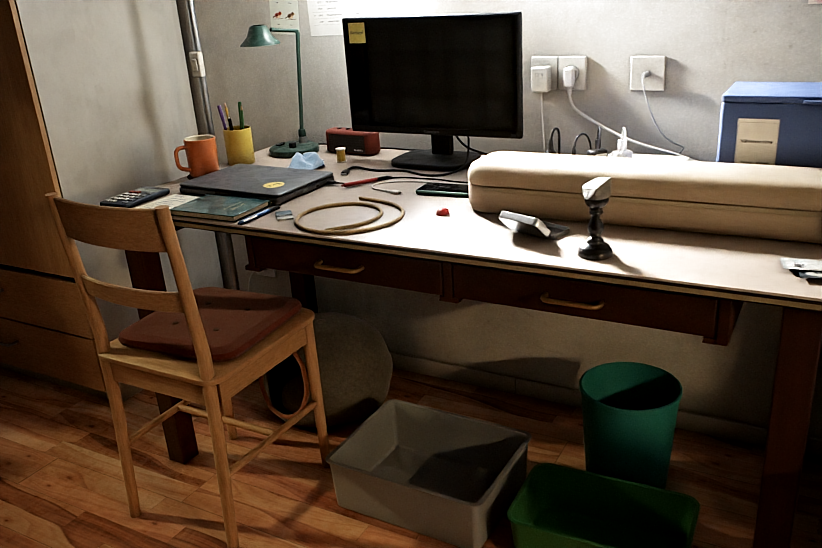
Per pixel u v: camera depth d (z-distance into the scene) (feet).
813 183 4.201
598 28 6.070
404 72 6.391
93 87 7.211
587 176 4.738
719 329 4.006
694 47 5.783
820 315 3.801
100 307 7.609
